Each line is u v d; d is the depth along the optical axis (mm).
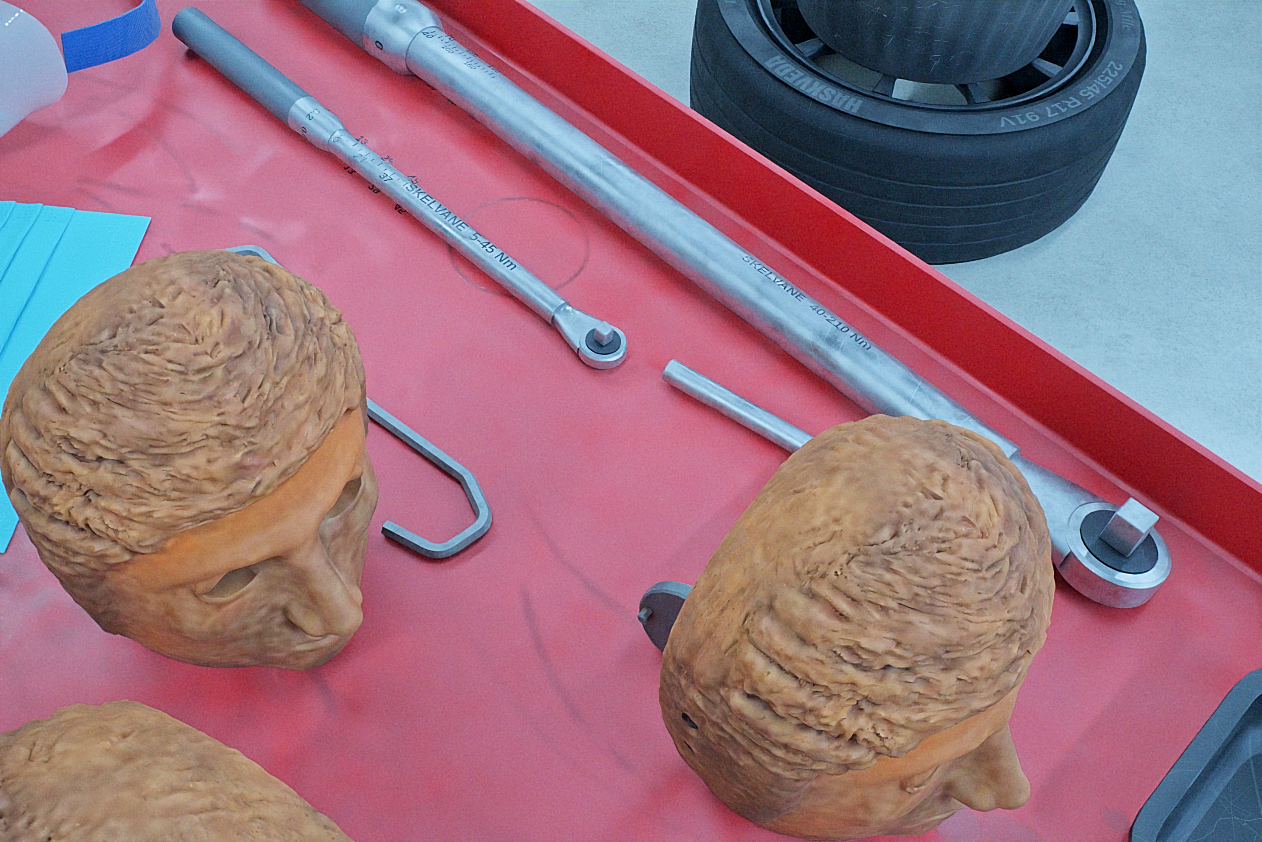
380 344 548
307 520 388
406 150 621
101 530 355
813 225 569
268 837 286
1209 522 501
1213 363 1714
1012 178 1663
